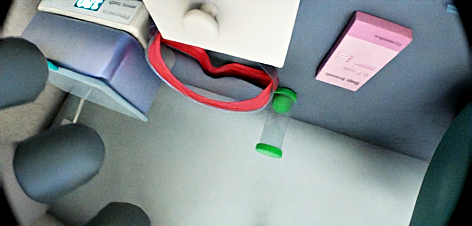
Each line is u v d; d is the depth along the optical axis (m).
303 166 0.391
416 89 0.218
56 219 0.348
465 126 0.163
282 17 0.116
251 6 0.116
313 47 0.222
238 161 0.394
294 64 0.261
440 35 0.148
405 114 0.270
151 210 0.366
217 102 0.270
